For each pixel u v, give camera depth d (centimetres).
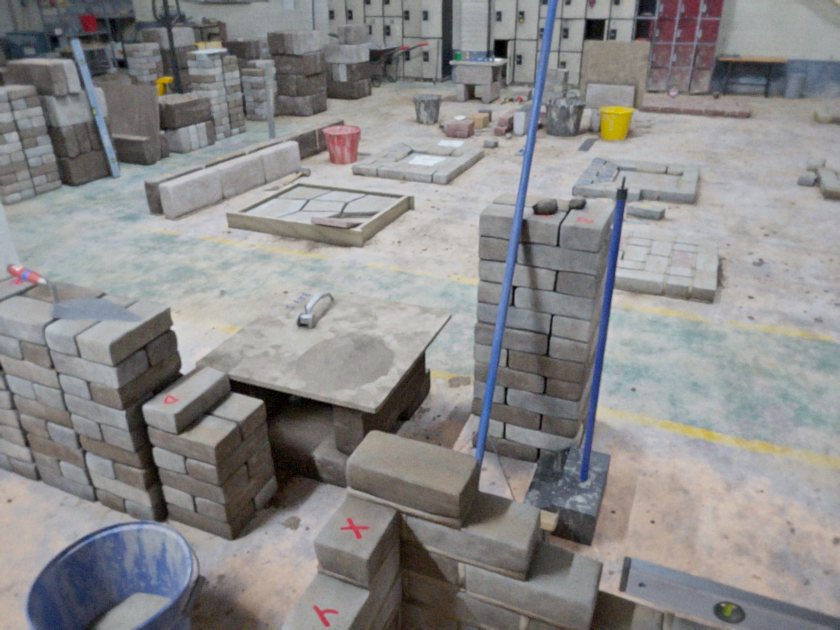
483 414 169.4
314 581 106.4
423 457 111.0
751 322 279.3
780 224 389.6
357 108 760.8
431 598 116.8
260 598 156.6
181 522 178.0
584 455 172.7
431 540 110.3
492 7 909.8
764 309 290.1
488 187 465.2
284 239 375.4
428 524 108.9
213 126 605.6
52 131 462.6
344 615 100.6
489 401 168.7
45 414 175.8
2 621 151.5
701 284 296.7
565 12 830.7
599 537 172.7
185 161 542.8
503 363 187.3
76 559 139.5
